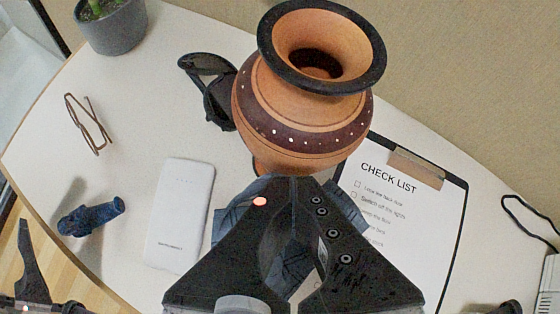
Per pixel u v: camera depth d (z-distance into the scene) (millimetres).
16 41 1391
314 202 120
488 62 255
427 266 321
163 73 382
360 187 351
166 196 303
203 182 316
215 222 306
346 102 179
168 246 282
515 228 365
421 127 407
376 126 394
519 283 325
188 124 357
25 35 1423
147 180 321
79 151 319
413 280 312
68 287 915
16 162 290
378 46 154
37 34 1269
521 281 327
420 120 412
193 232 293
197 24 427
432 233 339
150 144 339
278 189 130
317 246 111
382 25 305
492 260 337
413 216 345
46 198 284
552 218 376
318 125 175
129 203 307
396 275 82
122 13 309
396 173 366
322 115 174
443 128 396
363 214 338
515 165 352
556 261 309
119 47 358
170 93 371
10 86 1238
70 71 364
